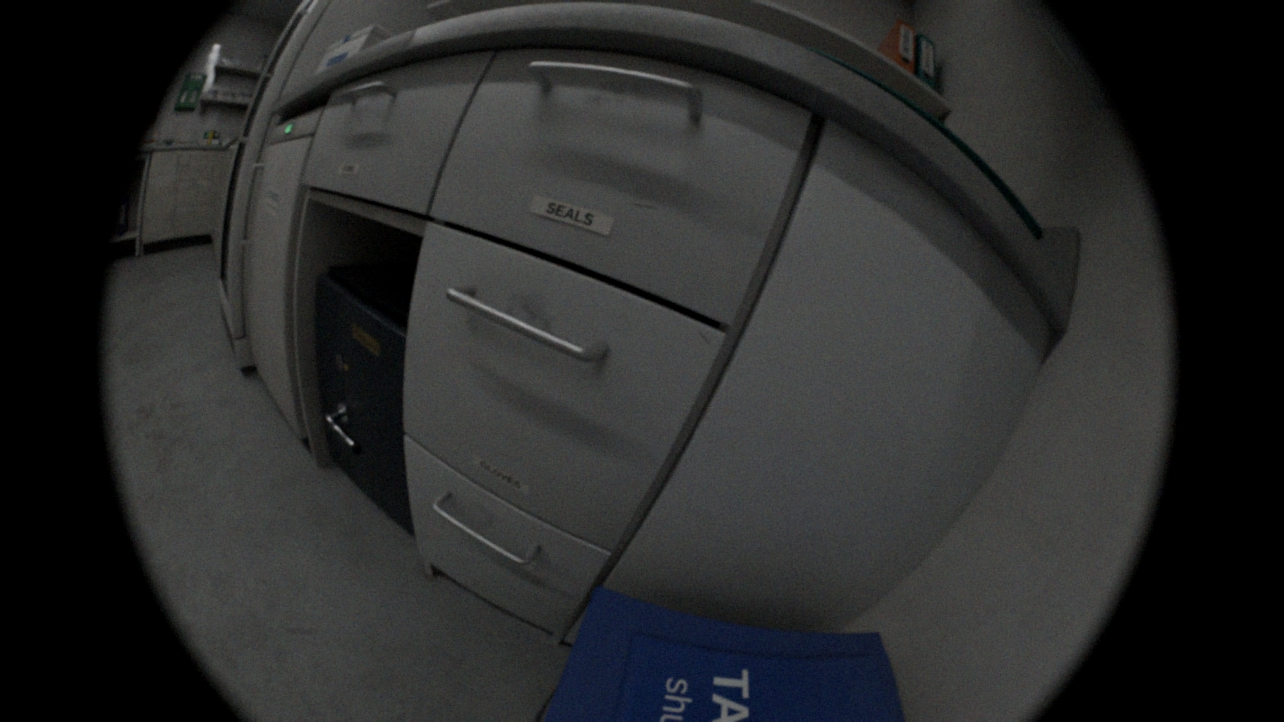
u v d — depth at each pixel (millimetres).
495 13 148
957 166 122
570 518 286
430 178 225
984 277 157
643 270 216
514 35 161
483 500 306
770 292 204
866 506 229
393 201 238
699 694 117
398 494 449
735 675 134
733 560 268
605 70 149
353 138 228
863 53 344
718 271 207
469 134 209
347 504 465
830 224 184
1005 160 190
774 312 207
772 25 405
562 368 245
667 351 227
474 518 319
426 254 244
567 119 195
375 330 358
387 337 355
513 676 329
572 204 212
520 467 280
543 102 193
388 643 262
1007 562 106
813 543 248
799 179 195
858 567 248
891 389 201
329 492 454
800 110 163
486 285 240
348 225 416
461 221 230
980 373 176
